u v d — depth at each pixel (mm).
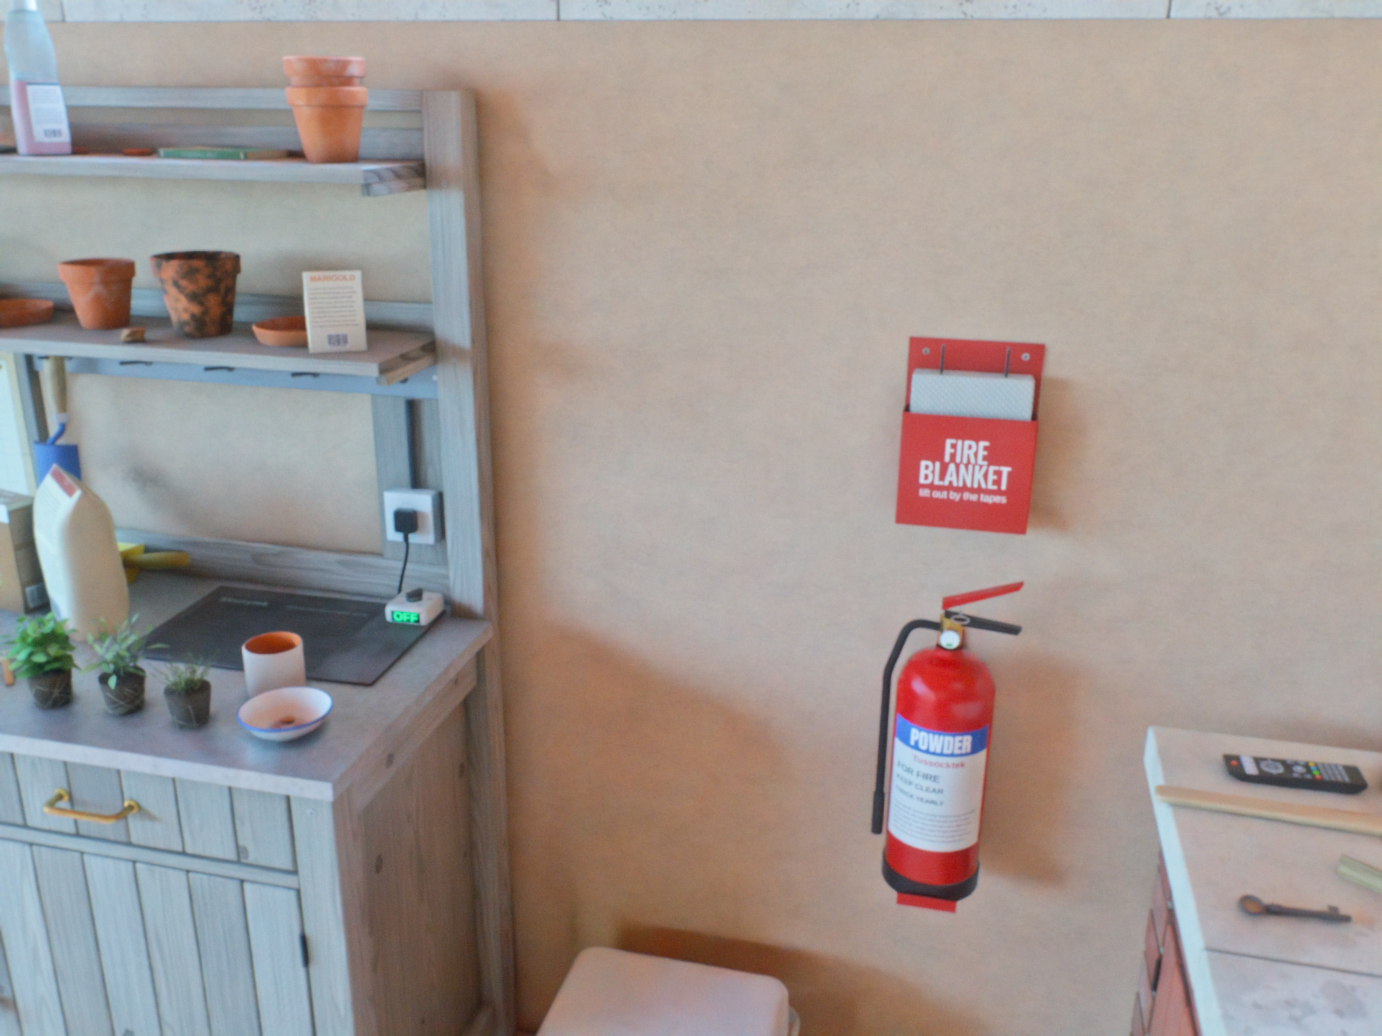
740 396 1833
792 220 1732
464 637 1907
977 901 2011
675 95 1716
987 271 1691
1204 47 1541
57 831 1672
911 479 1752
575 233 1814
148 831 1621
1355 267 1579
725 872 2112
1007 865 1977
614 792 2115
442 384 1857
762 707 1992
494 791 2084
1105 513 1758
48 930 1729
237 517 2121
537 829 2180
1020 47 1592
